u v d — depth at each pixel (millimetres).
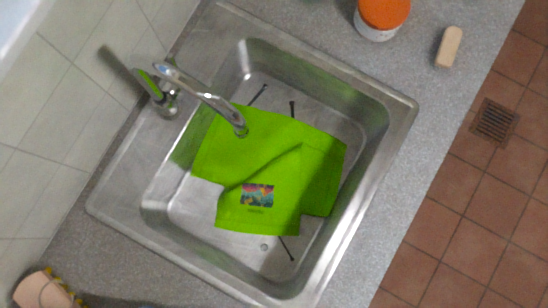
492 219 1886
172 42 1027
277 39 1032
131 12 806
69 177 907
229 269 993
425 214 1888
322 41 1035
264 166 1159
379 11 964
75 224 972
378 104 1028
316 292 952
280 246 1136
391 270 1854
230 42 1030
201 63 1023
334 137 1175
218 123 1168
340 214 998
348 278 960
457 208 1892
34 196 822
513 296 1843
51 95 715
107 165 989
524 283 1850
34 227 880
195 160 1156
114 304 949
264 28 1035
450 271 1855
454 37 1006
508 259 1864
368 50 1032
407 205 983
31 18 548
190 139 1069
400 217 979
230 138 1172
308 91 1167
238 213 1141
